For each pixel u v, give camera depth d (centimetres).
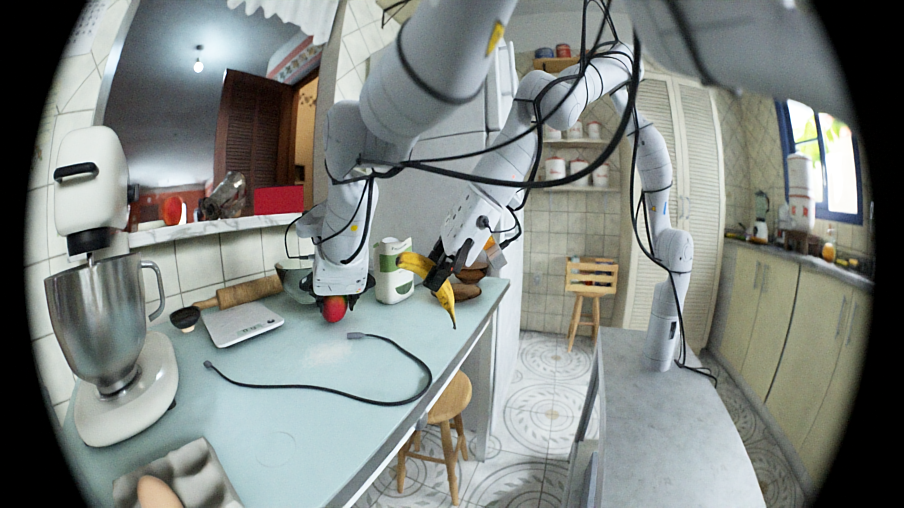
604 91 35.4
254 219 55.2
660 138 39.3
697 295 120.6
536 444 97.5
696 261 119.2
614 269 152.8
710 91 91.5
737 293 92.4
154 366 16.1
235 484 11.5
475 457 94.2
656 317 47.4
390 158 26.3
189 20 74.3
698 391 33.7
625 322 148.2
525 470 84.1
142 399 10.2
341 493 15.3
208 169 521.5
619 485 22.9
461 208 39.1
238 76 121.2
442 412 65.4
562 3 149.0
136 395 9.8
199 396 19.7
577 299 184.5
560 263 199.8
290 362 33.6
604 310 187.1
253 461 14.9
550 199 191.4
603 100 163.6
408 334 46.4
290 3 64.5
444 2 8.8
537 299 211.9
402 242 66.4
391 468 87.2
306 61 160.6
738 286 91.9
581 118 174.8
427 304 62.4
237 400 22.2
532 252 209.0
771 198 75.3
